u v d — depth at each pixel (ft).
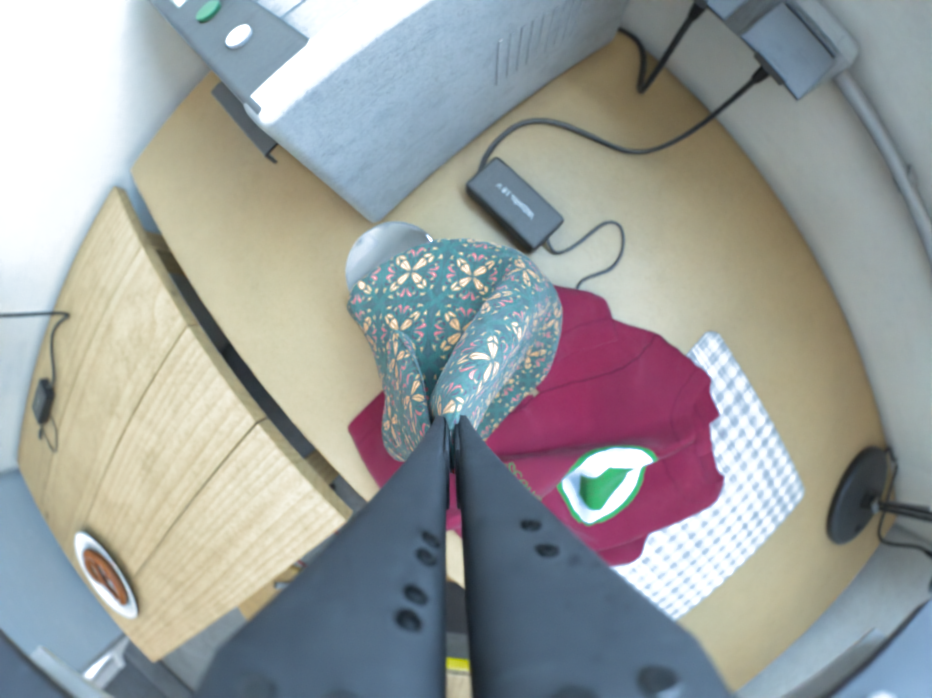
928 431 0.768
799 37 0.425
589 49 1.030
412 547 0.179
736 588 1.193
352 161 0.751
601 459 1.028
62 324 1.286
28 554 1.124
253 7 0.452
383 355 0.847
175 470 1.276
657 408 1.158
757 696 1.138
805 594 1.179
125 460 1.295
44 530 1.405
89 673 2.099
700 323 1.151
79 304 1.271
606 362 1.131
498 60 0.768
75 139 0.856
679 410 1.151
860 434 1.127
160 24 0.802
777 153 0.964
